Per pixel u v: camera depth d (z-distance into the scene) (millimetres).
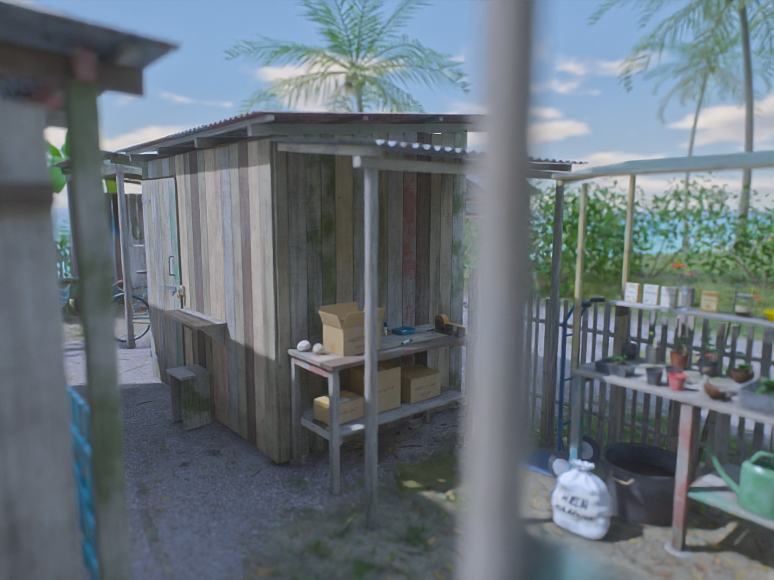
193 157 4498
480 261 709
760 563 2820
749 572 2749
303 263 3739
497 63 662
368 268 2869
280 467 3807
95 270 1850
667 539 3009
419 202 4363
